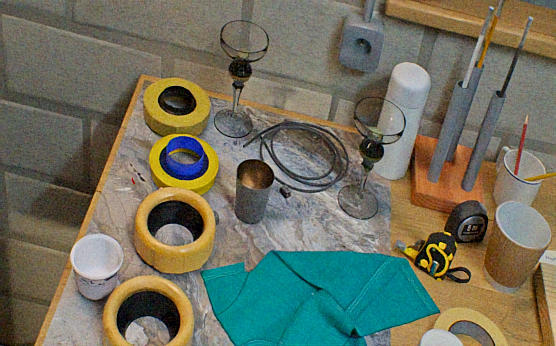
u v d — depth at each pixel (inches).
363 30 57.05
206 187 54.60
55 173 70.62
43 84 65.32
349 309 49.66
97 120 66.80
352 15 57.81
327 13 58.47
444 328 49.25
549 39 56.56
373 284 51.40
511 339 51.03
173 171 54.45
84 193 71.57
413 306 51.23
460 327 50.18
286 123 61.55
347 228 55.22
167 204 52.01
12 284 79.45
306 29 59.41
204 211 51.29
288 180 57.53
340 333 48.56
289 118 62.60
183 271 49.27
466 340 50.27
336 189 57.82
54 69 64.37
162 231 51.83
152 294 46.66
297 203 56.03
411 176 60.20
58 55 63.58
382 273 52.03
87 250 47.42
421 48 59.17
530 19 50.39
